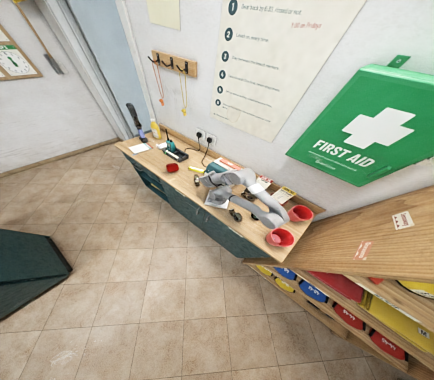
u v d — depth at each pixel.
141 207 1.750
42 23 1.271
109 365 0.981
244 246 0.941
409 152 0.387
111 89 1.682
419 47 0.336
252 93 0.631
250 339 1.109
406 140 0.375
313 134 0.499
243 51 0.545
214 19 0.535
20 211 1.608
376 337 0.819
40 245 1.228
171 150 1.084
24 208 1.634
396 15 0.327
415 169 0.485
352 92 0.374
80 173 2.013
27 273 0.928
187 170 1.040
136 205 1.763
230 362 1.029
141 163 1.051
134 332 1.087
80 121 1.975
